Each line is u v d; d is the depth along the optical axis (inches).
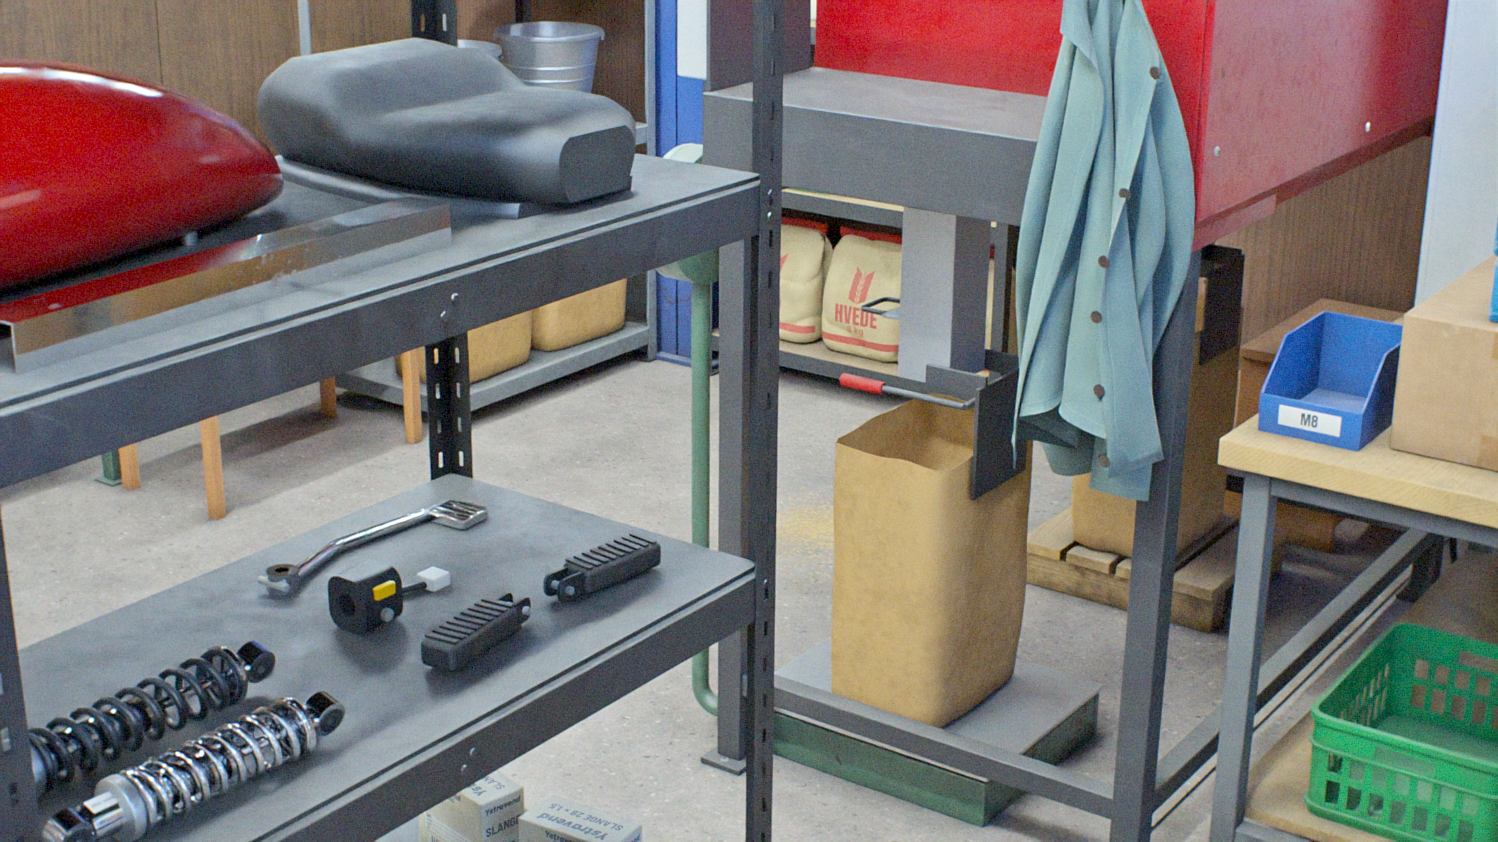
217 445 180.79
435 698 69.54
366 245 62.02
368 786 64.18
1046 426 113.45
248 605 76.53
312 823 62.11
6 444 50.28
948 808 134.67
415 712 68.55
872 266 212.01
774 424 78.78
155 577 170.52
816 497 189.33
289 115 72.25
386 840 90.48
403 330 61.09
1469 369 107.13
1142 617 118.53
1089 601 167.73
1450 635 128.19
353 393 216.62
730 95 125.61
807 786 138.57
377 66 72.76
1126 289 107.17
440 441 89.65
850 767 138.80
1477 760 112.60
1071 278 108.91
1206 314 159.20
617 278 69.07
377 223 62.23
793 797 137.15
